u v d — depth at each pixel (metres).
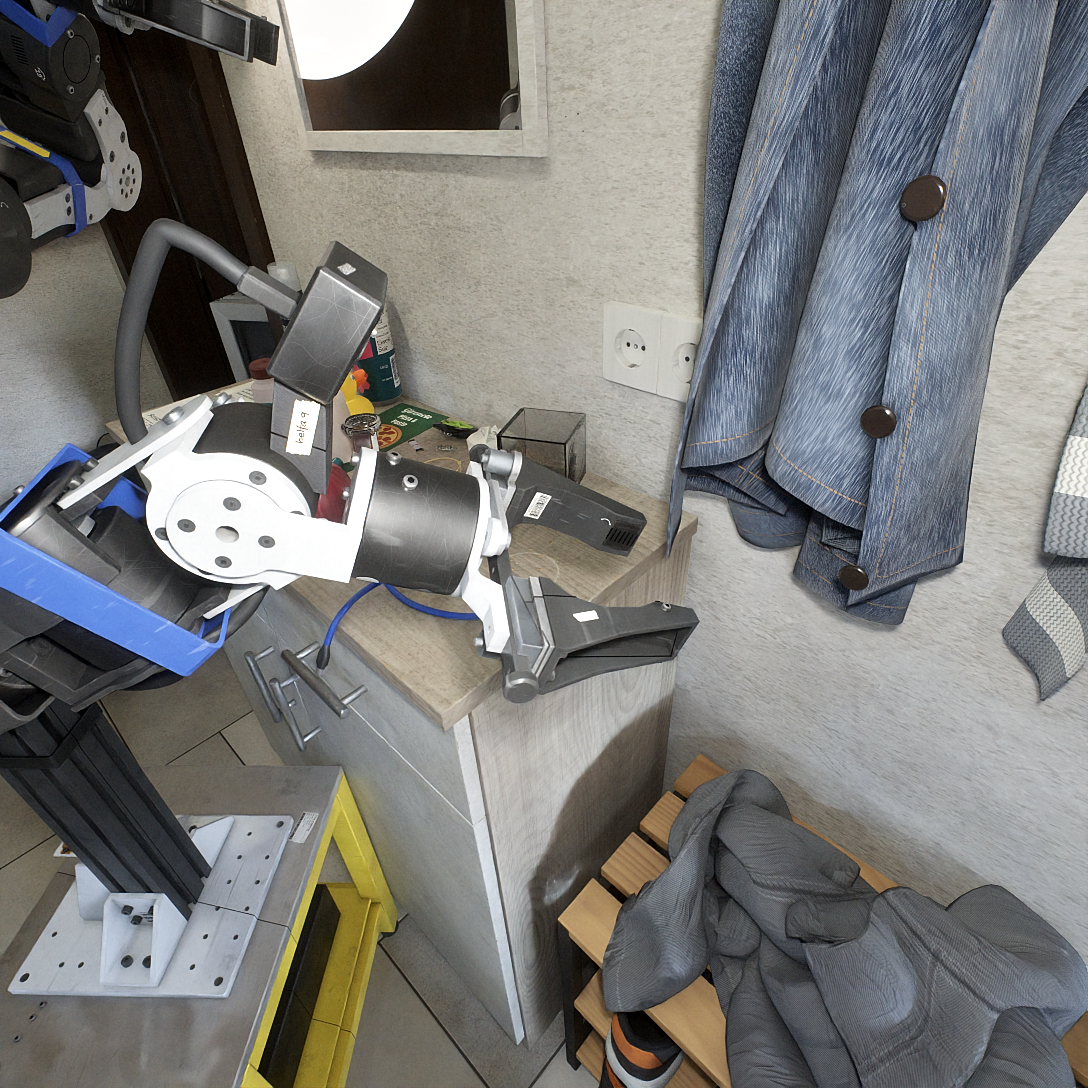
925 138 0.279
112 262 1.782
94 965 0.682
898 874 0.715
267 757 1.461
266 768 0.887
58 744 0.551
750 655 0.722
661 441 0.671
